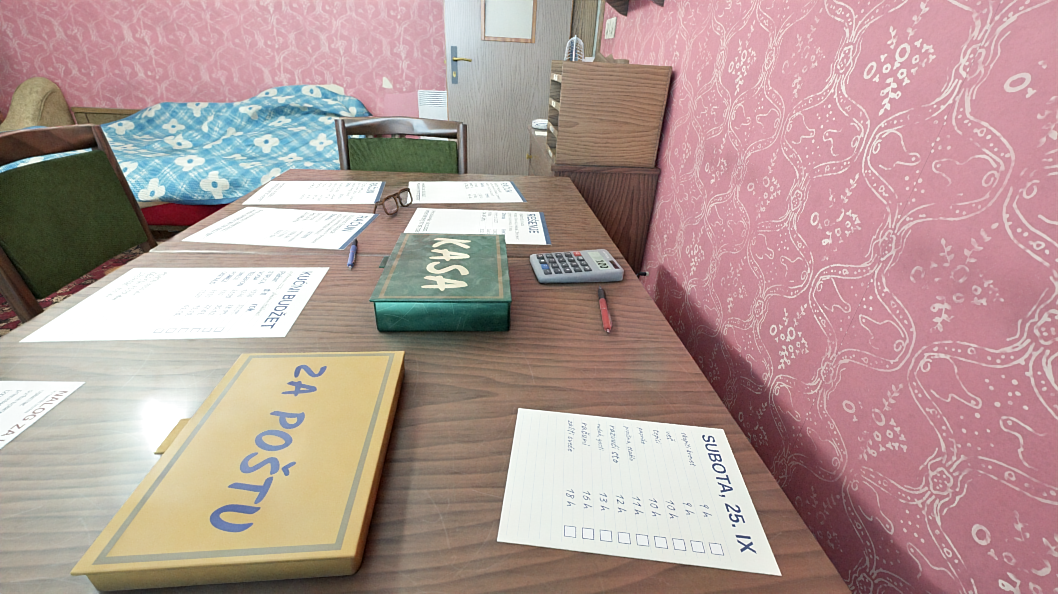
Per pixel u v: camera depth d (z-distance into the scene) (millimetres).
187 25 3135
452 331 593
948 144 568
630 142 1453
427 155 1424
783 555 341
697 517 365
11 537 325
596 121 1414
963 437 549
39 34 3096
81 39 3127
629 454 421
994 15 517
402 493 373
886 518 653
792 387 854
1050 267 465
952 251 563
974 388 537
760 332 954
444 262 667
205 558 292
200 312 604
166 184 2447
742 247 1022
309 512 324
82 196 1020
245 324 584
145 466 384
